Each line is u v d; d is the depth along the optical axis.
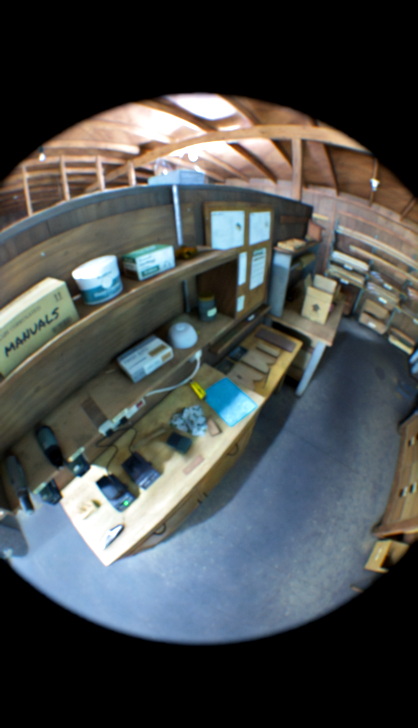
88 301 0.438
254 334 1.748
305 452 1.703
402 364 2.358
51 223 0.328
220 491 1.541
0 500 0.290
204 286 0.873
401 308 2.240
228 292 0.805
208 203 0.674
